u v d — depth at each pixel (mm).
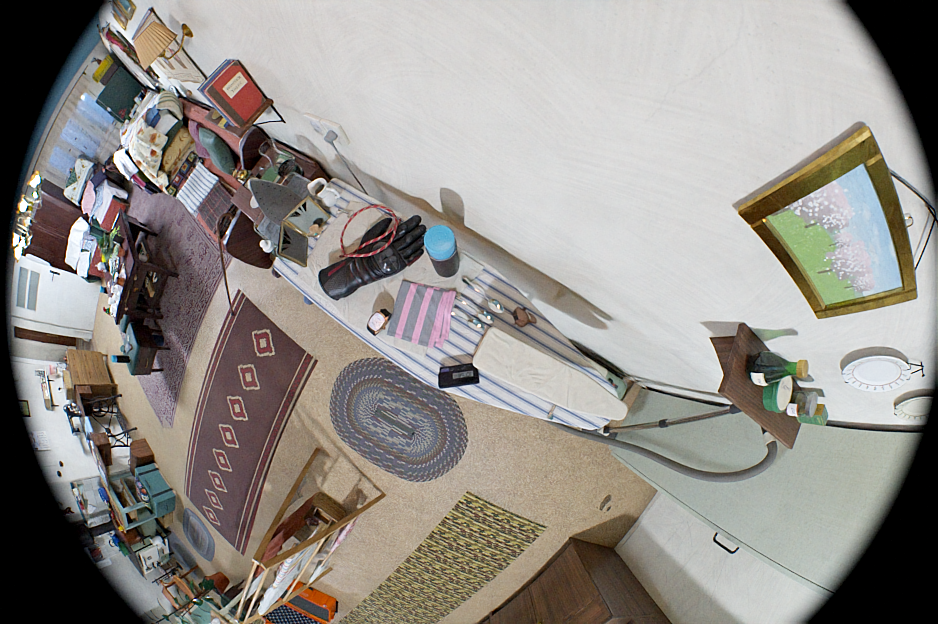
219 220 1056
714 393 797
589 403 558
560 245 601
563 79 234
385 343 685
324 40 307
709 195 240
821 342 217
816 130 79
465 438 1429
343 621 1026
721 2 65
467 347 688
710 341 518
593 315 898
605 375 1317
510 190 514
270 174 1000
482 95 319
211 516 1161
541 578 1127
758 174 167
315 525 1265
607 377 1314
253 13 242
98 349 1334
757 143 144
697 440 835
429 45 266
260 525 1219
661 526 1091
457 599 1169
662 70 158
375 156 698
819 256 150
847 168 63
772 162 144
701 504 596
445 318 690
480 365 572
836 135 61
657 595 666
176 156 1154
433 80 330
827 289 159
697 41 111
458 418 1451
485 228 765
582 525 1315
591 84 221
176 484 1179
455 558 1259
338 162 917
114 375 1311
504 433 1442
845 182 75
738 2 54
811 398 253
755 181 176
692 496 663
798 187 126
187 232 1639
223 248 1177
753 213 194
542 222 557
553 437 1438
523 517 1334
